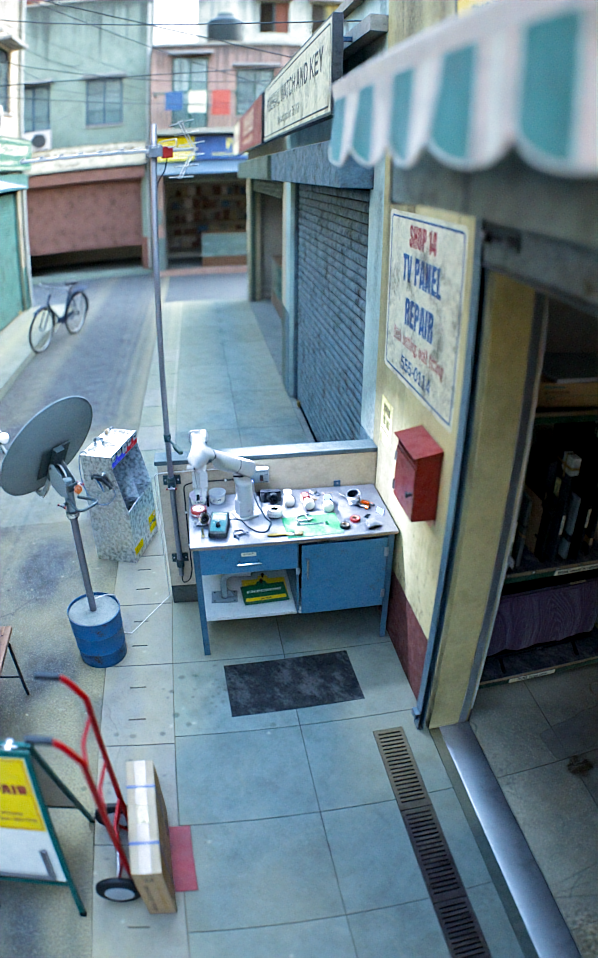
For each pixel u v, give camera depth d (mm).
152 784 2250
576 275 1500
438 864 2302
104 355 8951
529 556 2999
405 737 2999
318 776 2772
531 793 2624
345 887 2210
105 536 4274
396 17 2650
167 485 3596
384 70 1322
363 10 3162
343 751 2918
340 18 2851
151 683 3297
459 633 2766
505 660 3329
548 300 2139
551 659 3316
